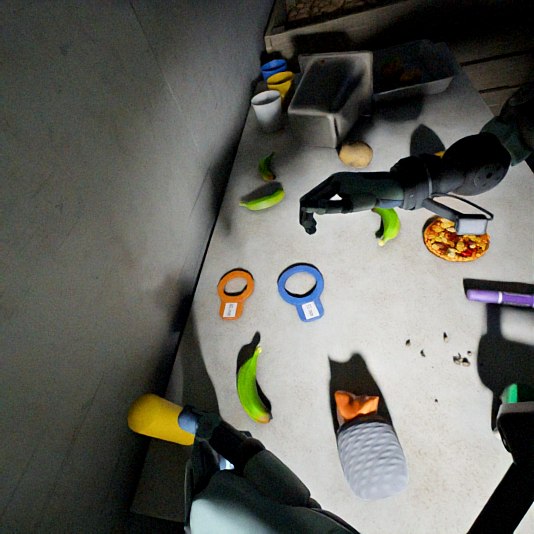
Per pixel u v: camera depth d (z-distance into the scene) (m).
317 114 0.625
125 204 0.401
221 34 0.782
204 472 0.150
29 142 0.280
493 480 0.295
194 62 0.621
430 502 0.296
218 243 0.596
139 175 0.432
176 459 0.376
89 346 0.335
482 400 0.337
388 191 0.340
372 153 0.608
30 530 0.265
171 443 0.389
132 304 0.405
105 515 0.345
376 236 0.513
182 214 0.545
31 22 0.288
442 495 0.297
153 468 0.376
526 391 0.297
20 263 0.267
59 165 0.309
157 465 0.377
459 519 0.285
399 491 0.279
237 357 0.439
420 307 0.419
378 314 0.428
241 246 0.576
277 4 1.356
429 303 0.419
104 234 0.363
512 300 0.381
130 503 0.385
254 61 1.098
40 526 0.274
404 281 0.449
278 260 0.533
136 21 0.443
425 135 0.647
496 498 0.097
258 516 0.125
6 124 0.261
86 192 0.340
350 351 0.405
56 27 0.314
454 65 0.796
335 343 0.417
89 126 0.349
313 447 0.348
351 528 0.121
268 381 0.407
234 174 0.731
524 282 0.405
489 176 0.323
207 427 0.167
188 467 0.180
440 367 0.367
